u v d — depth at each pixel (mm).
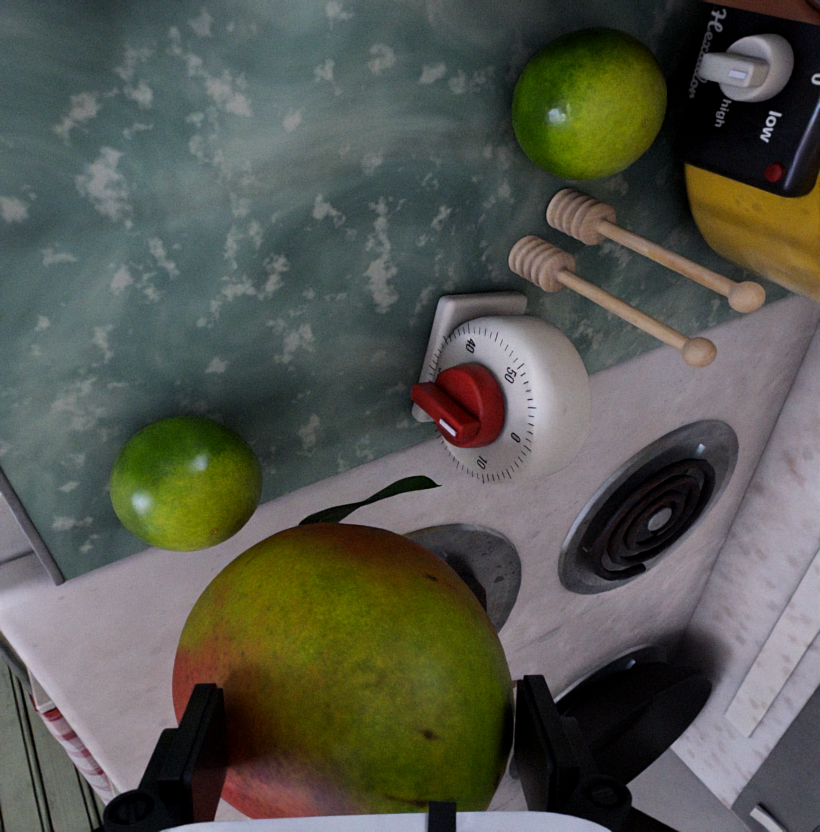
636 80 248
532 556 538
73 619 337
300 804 193
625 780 889
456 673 193
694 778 1014
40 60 201
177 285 261
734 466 625
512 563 519
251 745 198
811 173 272
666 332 281
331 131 257
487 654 206
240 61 228
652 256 296
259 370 302
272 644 202
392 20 245
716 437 572
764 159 279
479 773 188
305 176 262
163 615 367
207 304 272
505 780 825
